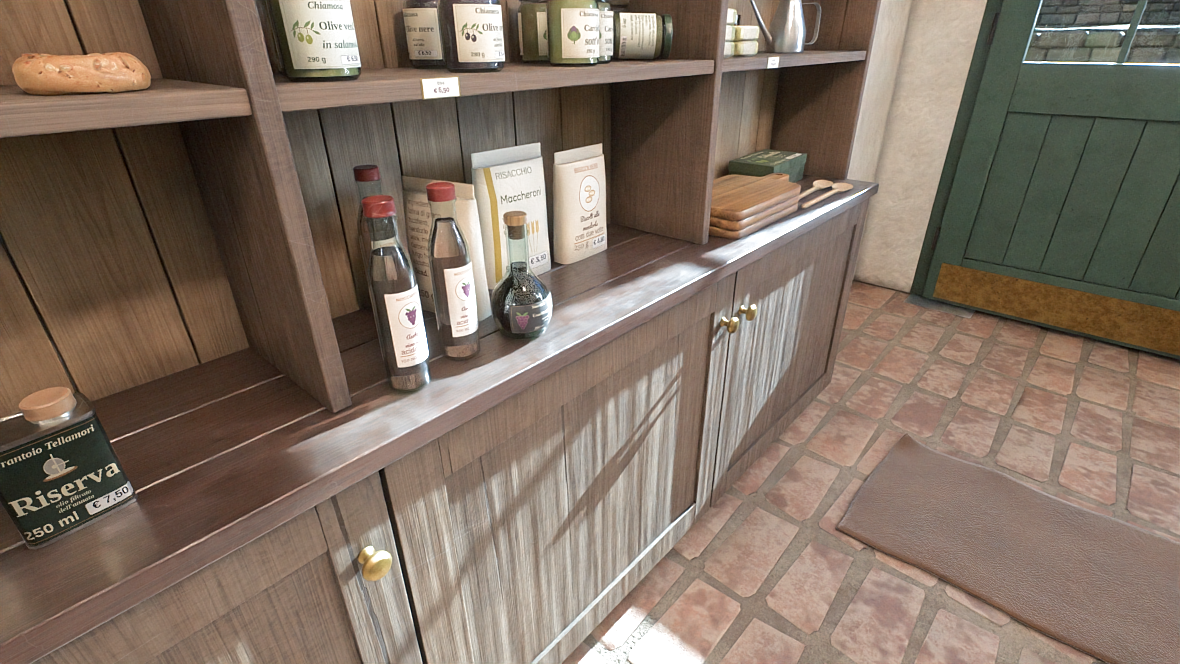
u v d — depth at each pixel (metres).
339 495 0.595
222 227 0.680
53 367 0.640
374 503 0.633
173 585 0.495
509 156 0.926
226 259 0.715
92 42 0.586
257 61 0.490
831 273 1.627
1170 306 2.174
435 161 0.923
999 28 2.225
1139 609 1.264
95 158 0.614
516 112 1.015
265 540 0.547
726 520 1.512
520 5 0.955
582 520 0.997
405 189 0.837
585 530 1.015
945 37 2.389
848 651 1.189
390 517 0.672
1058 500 1.555
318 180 0.795
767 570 1.370
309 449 0.592
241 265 0.682
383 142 0.849
